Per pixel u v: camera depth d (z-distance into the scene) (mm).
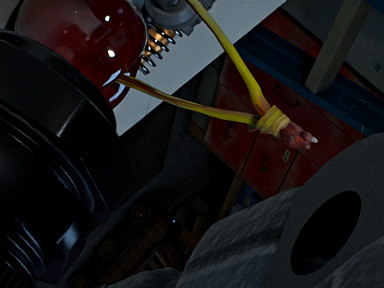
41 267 128
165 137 4115
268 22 3317
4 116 123
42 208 120
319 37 3007
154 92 178
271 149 3840
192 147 4599
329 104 2717
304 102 3471
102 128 124
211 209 5360
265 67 2766
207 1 230
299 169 3788
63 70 128
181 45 269
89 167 125
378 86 2959
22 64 121
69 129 121
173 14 218
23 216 119
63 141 120
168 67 273
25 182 118
